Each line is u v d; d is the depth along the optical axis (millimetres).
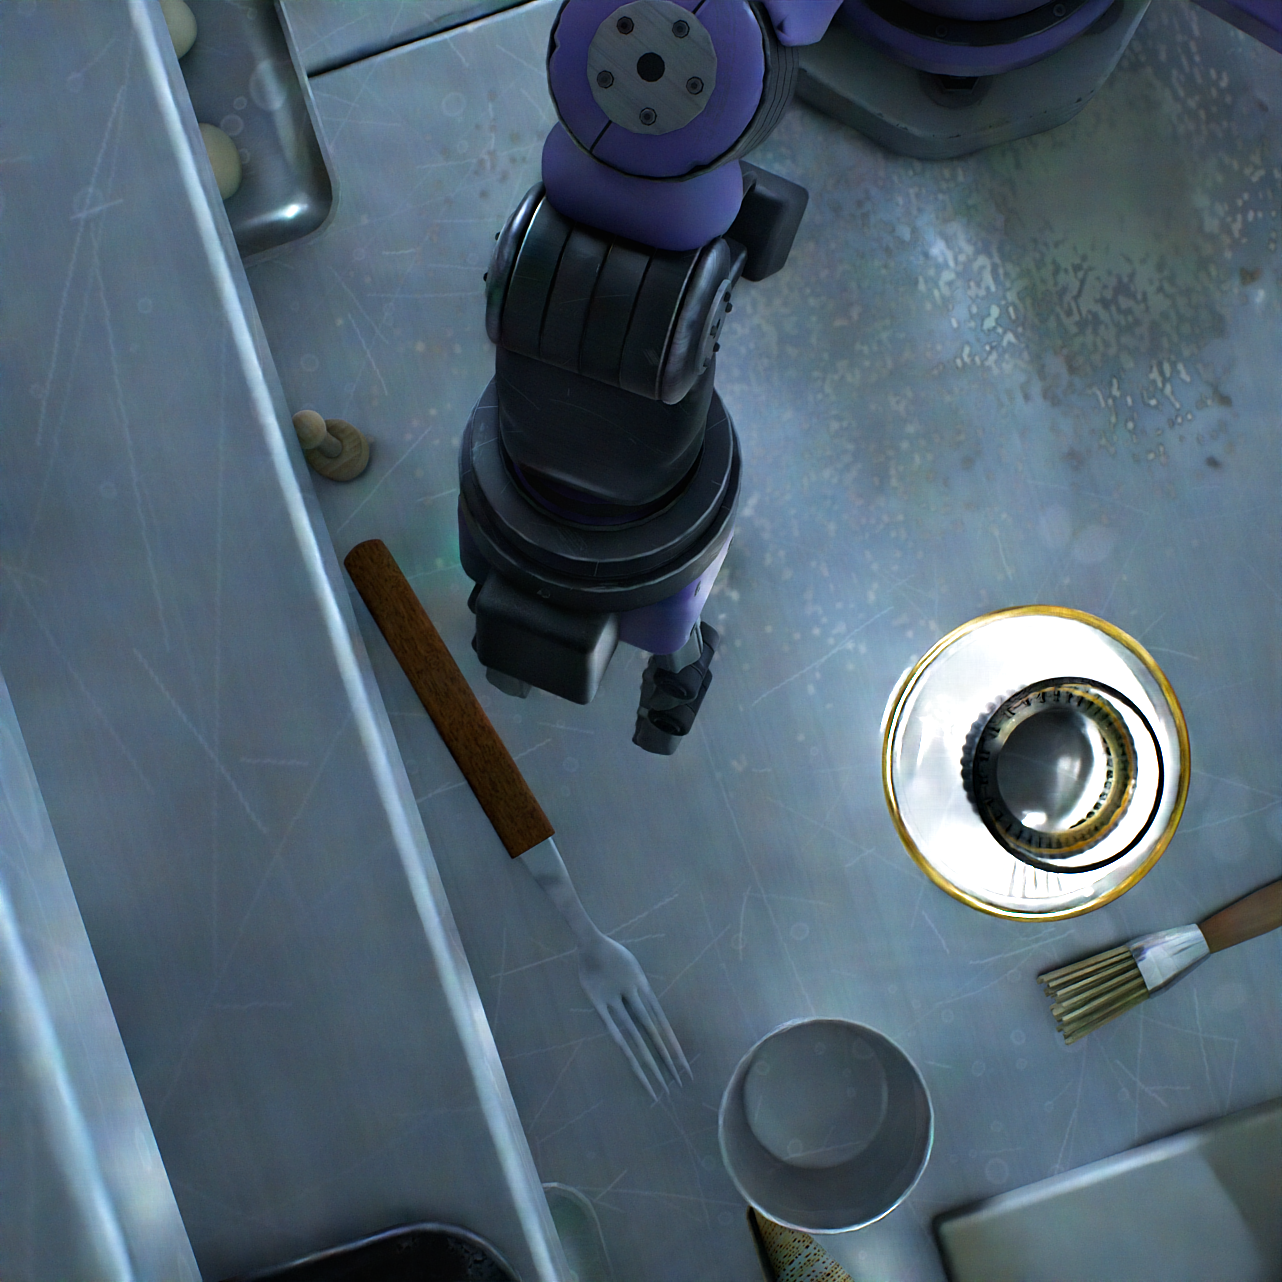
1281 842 1028
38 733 572
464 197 1030
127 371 571
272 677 571
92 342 571
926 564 1029
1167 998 1029
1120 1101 1029
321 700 571
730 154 607
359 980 571
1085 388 1028
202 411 571
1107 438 1028
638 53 598
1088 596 1028
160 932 572
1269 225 1027
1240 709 1028
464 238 1031
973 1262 1010
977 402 1029
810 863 1030
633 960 1027
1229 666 1028
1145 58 1027
